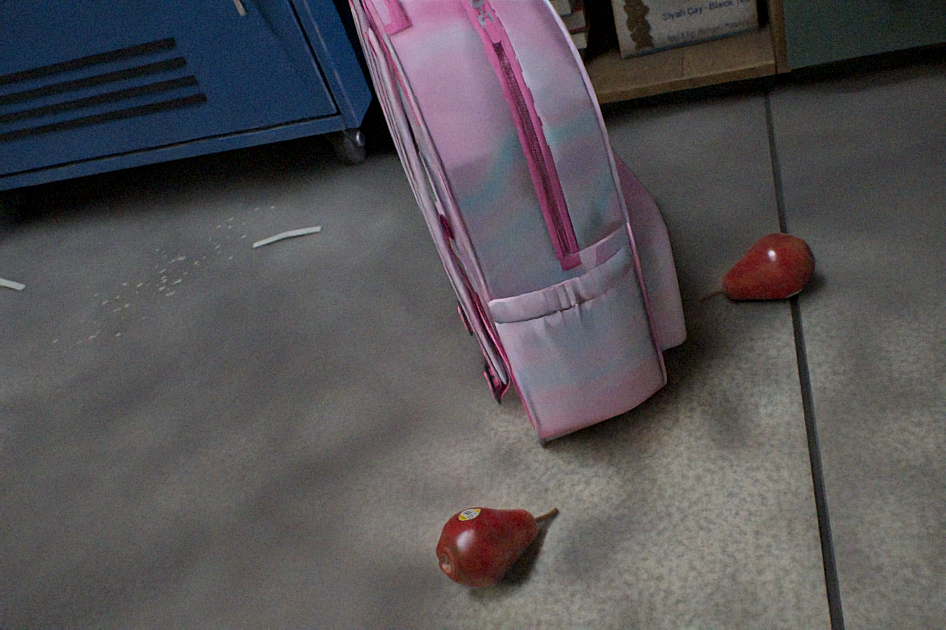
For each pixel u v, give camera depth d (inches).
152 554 39.34
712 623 30.09
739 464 34.26
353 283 49.59
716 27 52.17
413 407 41.36
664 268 34.24
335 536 37.22
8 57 53.16
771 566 30.95
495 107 27.98
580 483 35.69
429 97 27.96
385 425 41.03
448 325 44.81
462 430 39.49
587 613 31.61
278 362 46.46
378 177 57.02
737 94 52.43
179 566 38.42
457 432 39.49
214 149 55.72
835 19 46.47
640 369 34.17
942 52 49.19
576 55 29.01
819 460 33.60
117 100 54.15
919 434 33.04
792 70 49.60
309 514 38.47
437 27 28.51
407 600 34.04
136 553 39.65
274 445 42.12
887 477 32.15
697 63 51.49
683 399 37.28
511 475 36.94
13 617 38.97
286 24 49.00
